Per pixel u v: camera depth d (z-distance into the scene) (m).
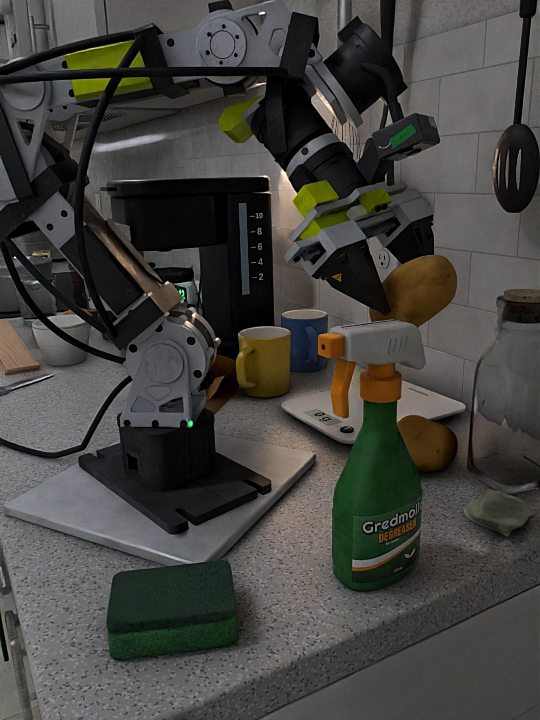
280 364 0.959
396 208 0.573
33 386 1.057
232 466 0.697
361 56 0.531
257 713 0.441
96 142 2.456
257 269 1.115
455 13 0.811
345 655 0.471
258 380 0.961
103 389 1.032
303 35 0.516
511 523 0.578
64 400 0.986
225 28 0.522
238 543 0.590
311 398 0.913
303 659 0.451
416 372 0.981
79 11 1.207
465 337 0.876
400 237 0.581
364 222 0.547
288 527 0.615
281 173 1.246
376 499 0.492
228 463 0.704
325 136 0.549
